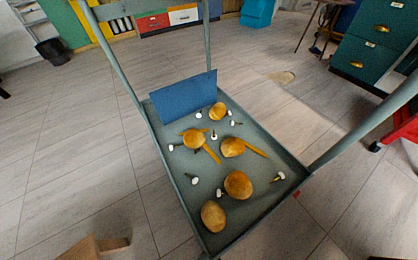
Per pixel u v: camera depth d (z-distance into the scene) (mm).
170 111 569
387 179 625
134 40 2038
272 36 1911
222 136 559
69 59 1732
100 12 392
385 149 732
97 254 335
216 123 603
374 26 838
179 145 529
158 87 1196
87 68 1532
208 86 593
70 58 1787
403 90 184
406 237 468
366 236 491
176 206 610
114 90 1204
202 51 1632
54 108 1091
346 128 844
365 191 600
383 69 896
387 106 208
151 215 588
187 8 2052
